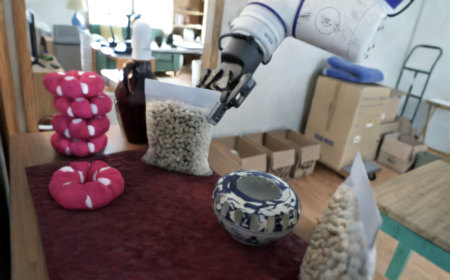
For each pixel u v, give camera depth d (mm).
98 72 5633
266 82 2638
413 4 3422
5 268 455
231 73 555
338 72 2663
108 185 456
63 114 559
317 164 3003
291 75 2773
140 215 449
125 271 351
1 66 1477
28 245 374
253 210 375
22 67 1616
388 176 2943
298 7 540
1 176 586
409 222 581
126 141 694
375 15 487
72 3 4729
